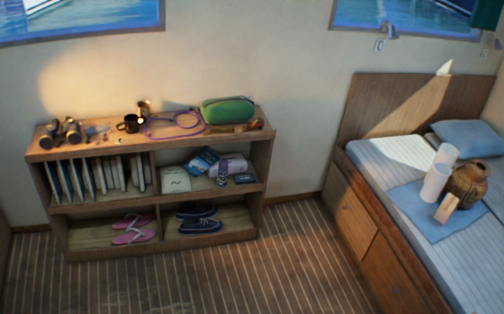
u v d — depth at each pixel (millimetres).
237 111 1707
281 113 2014
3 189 1798
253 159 2071
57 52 1454
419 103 2236
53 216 1730
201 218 2196
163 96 1752
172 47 1607
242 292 1919
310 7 1658
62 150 1456
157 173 1969
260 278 2001
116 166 1748
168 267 2000
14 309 1624
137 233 2054
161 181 1900
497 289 1369
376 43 1876
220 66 1736
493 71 2280
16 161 1720
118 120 1708
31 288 1748
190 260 2055
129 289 1853
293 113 2037
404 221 1707
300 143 2194
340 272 2068
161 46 1589
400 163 2059
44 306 1679
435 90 2204
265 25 1661
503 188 1956
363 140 2230
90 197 1774
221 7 1550
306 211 2448
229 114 1700
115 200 1732
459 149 2090
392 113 2223
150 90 1712
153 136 1630
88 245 1955
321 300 1910
